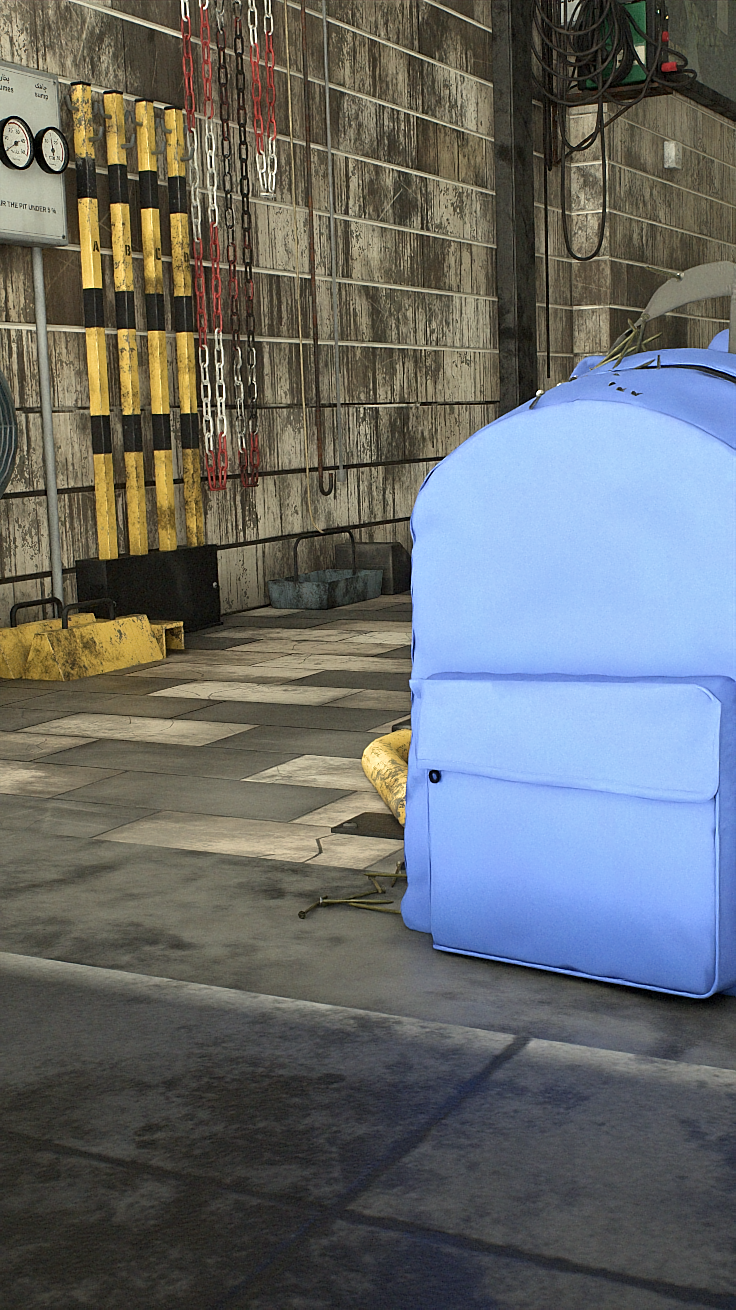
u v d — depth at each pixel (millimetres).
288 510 3525
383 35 3819
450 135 4158
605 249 4884
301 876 1398
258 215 3371
